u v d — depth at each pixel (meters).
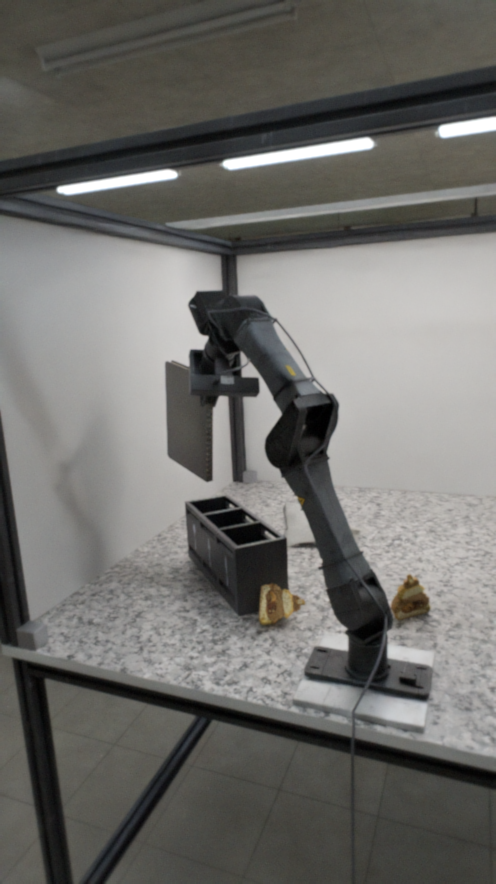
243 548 1.072
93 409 1.267
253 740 1.976
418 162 5.156
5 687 2.331
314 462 0.893
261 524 1.194
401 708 0.810
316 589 1.196
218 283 1.829
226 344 1.016
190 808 1.714
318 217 7.886
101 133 3.955
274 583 1.114
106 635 1.059
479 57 3.027
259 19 2.417
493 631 1.012
